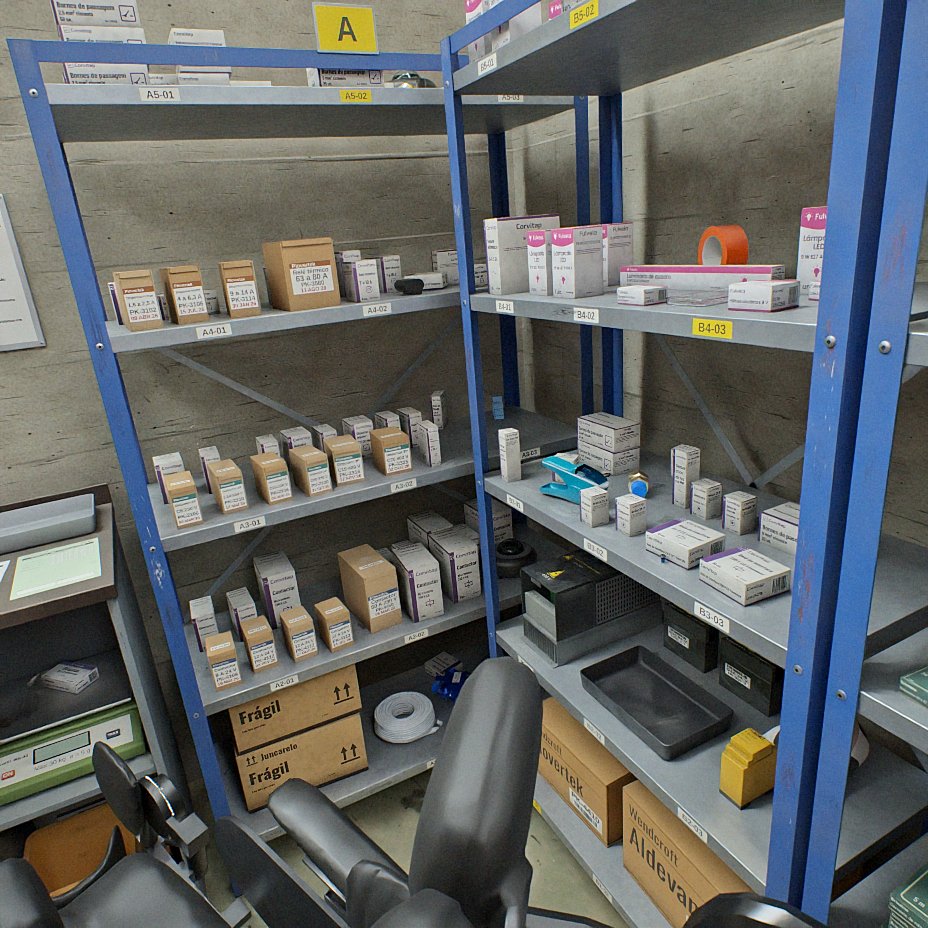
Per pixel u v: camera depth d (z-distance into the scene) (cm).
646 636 155.2
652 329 91.2
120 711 144.3
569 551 214.3
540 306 114.1
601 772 146.3
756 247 128.4
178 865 107.1
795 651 81.0
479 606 173.8
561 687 140.6
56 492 162.0
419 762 177.8
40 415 156.4
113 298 136.2
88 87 108.3
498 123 165.2
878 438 66.0
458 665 210.9
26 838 155.5
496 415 194.0
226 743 190.9
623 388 172.7
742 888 114.5
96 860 159.8
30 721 140.4
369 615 163.9
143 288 121.9
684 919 126.3
